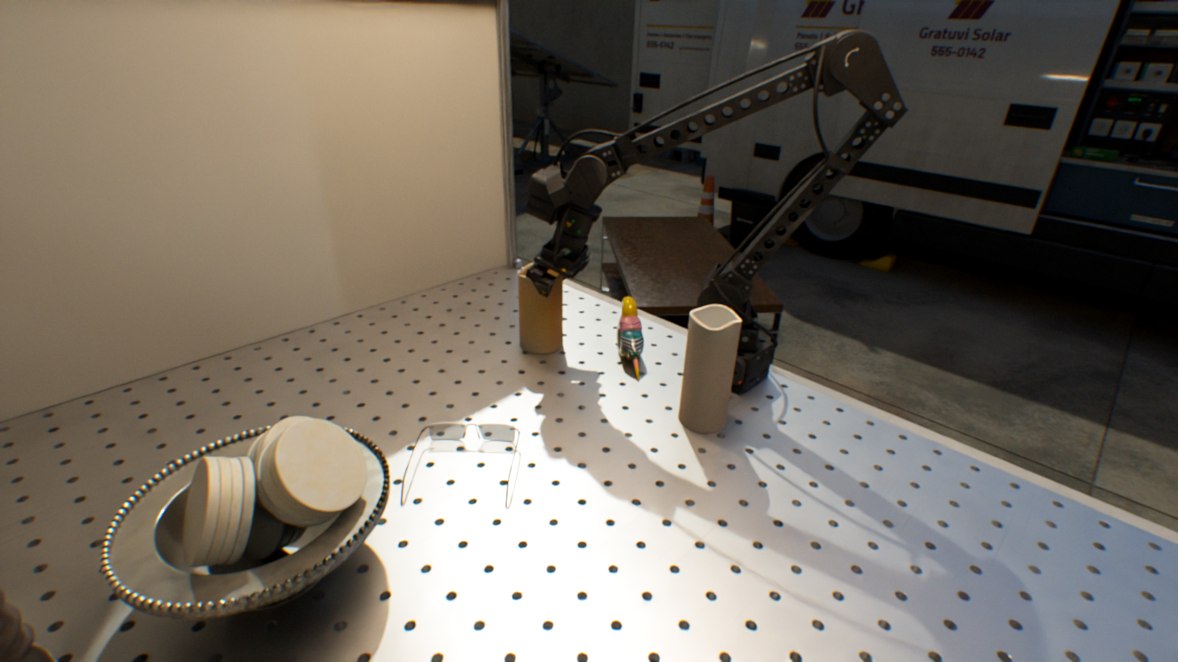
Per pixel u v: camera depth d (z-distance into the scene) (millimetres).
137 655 571
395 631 601
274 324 1129
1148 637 618
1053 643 609
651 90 4800
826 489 803
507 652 584
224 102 952
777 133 4066
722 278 958
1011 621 634
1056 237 3192
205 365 1040
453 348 1118
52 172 832
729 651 591
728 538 722
